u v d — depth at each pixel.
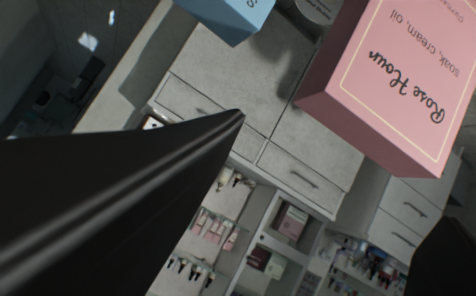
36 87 7.376
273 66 1.728
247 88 1.667
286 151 1.766
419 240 1.986
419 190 1.989
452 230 0.063
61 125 10.286
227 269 1.779
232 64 1.634
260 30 1.699
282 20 1.752
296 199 1.842
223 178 1.829
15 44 3.550
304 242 1.994
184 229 0.065
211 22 0.321
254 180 1.860
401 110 0.303
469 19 0.341
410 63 0.309
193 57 1.554
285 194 1.817
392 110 0.299
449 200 2.389
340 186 1.903
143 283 0.055
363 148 0.339
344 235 2.050
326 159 1.864
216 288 1.769
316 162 1.836
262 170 1.715
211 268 1.917
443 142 0.321
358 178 2.112
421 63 0.314
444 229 0.065
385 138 0.296
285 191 1.783
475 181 2.533
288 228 1.998
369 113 0.289
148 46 1.792
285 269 2.008
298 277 1.850
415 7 0.314
